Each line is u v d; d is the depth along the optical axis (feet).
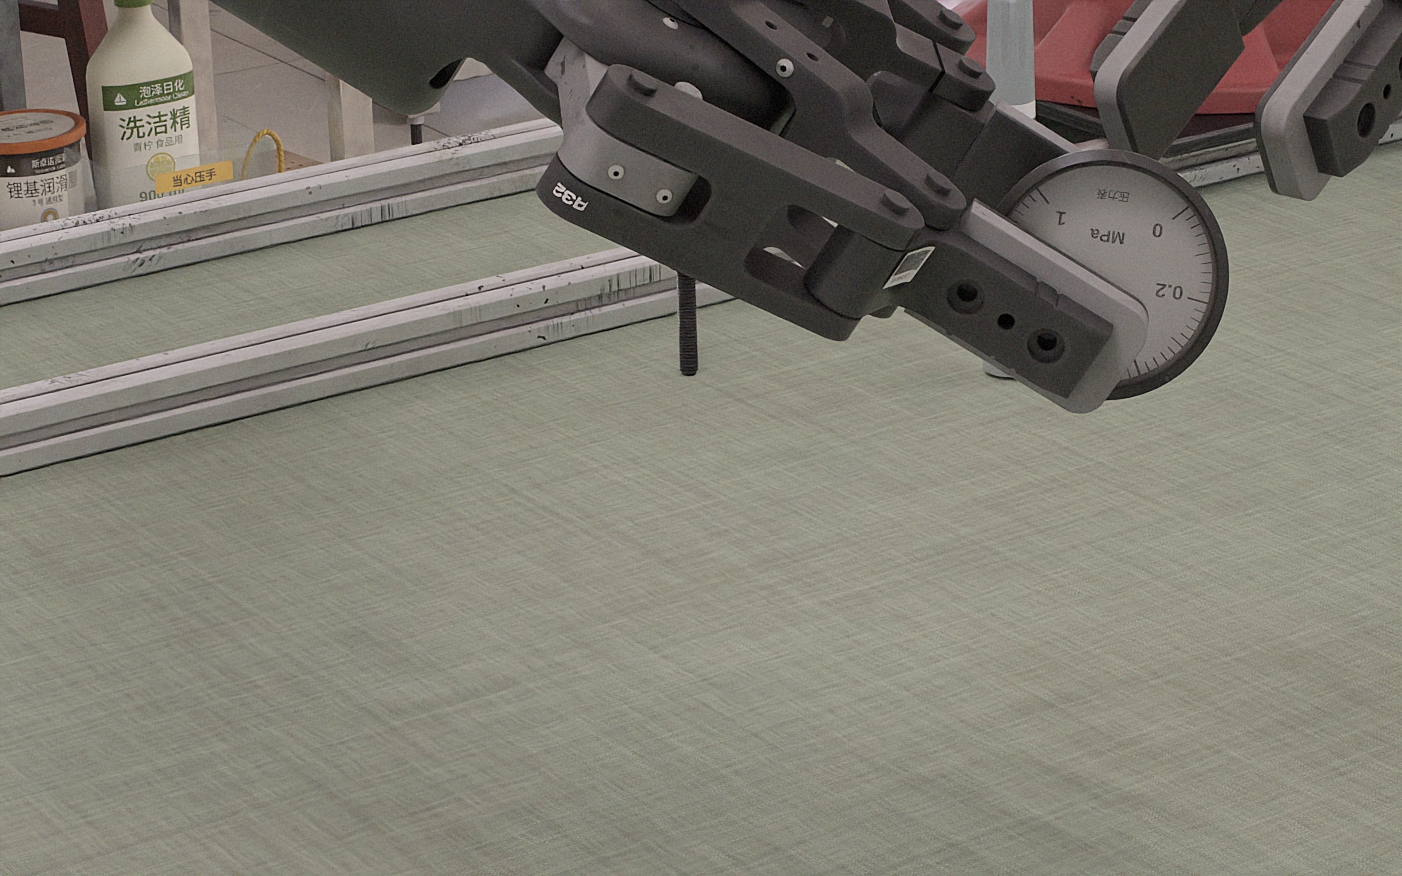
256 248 4.244
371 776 2.956
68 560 3.394
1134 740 2.979
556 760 2.975
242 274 4.169
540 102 2.031
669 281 3.990
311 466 3.602
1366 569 3.292
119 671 3.159
